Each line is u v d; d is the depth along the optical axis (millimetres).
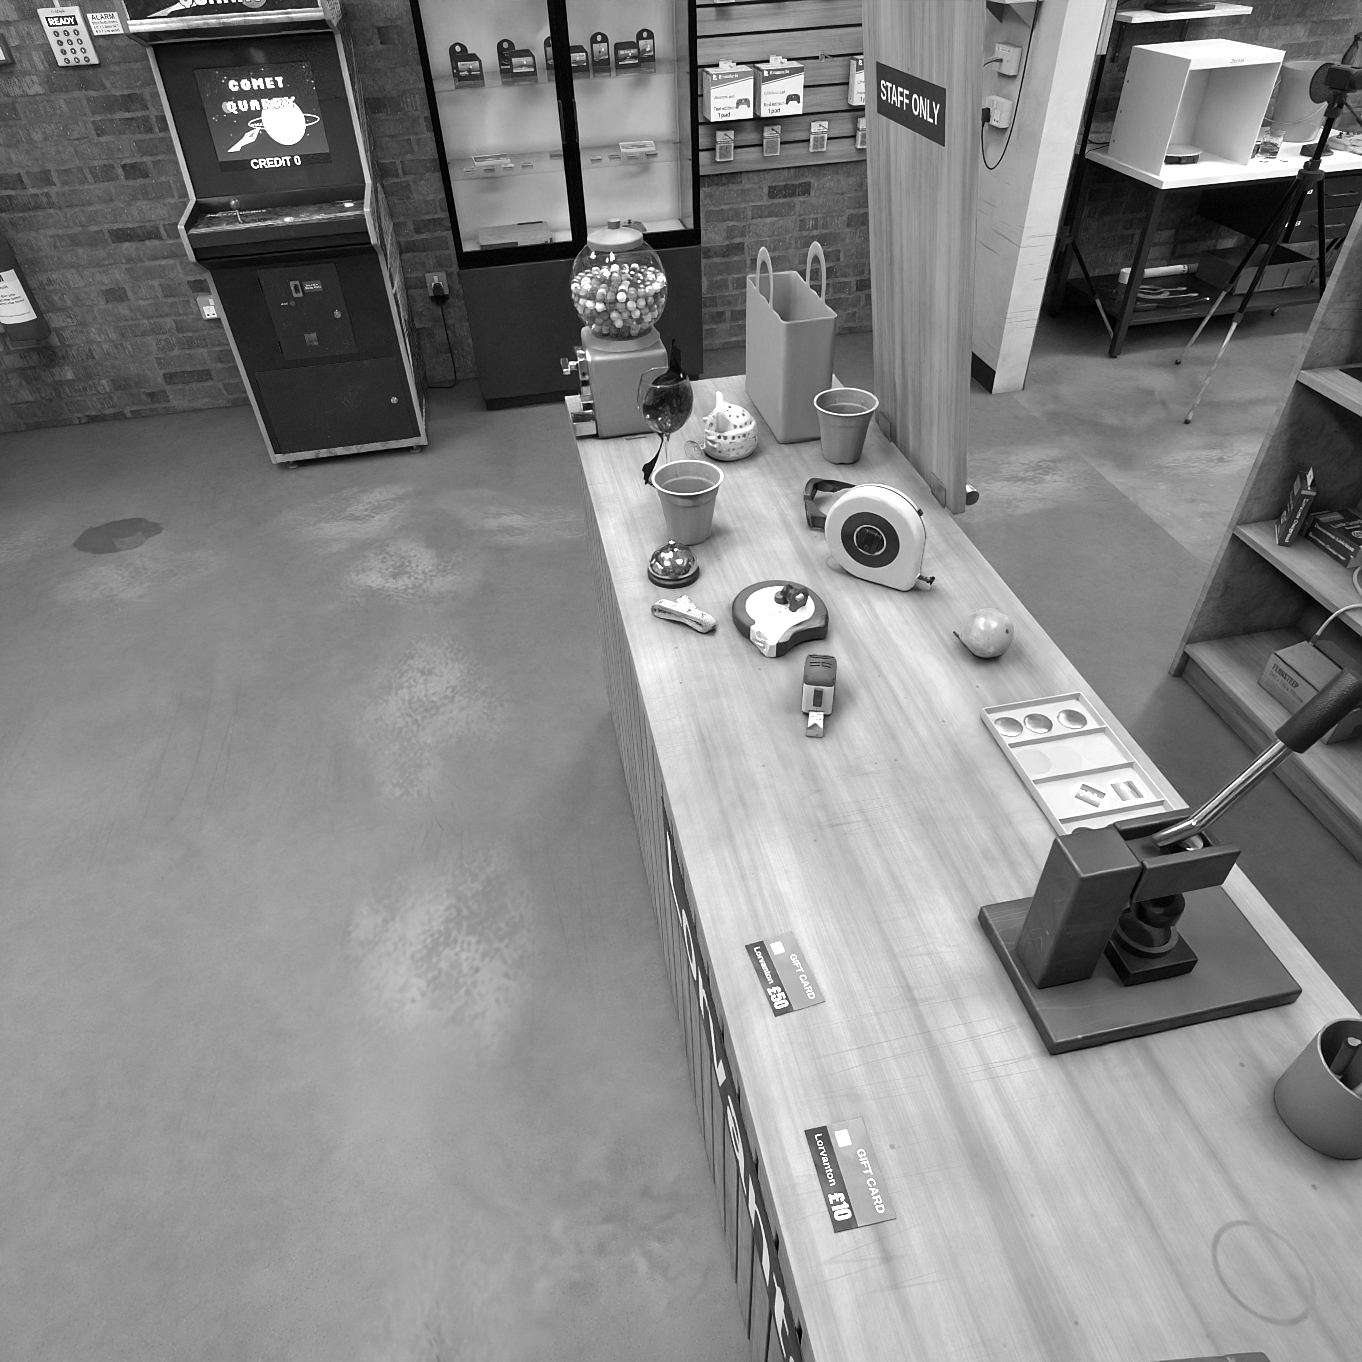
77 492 3732
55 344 3997
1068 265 4551
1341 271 1909
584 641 2870
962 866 1049
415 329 4093
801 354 1720
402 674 2786
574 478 3652
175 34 2947
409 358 3649
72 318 3945
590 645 2854
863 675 1302
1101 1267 747
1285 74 4020
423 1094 1815
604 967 2010
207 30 2929
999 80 3631
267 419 3638
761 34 3743
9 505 3674
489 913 2127
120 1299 1571
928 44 1243
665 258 3830
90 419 4222
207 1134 1774
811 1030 909
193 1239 1636
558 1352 1489
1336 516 2210
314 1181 1701
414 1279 1575
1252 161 3917
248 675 2812
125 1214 1672
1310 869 2126
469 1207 1657
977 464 3604
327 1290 1568
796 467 1760
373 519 3478
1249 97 3785
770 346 1783
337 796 2421
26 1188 1713
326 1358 1495
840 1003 929
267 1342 1515
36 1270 1609
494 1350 1494
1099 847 814
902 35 1311
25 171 3590
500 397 4072
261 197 3274
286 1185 1698
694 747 1209
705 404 1985
